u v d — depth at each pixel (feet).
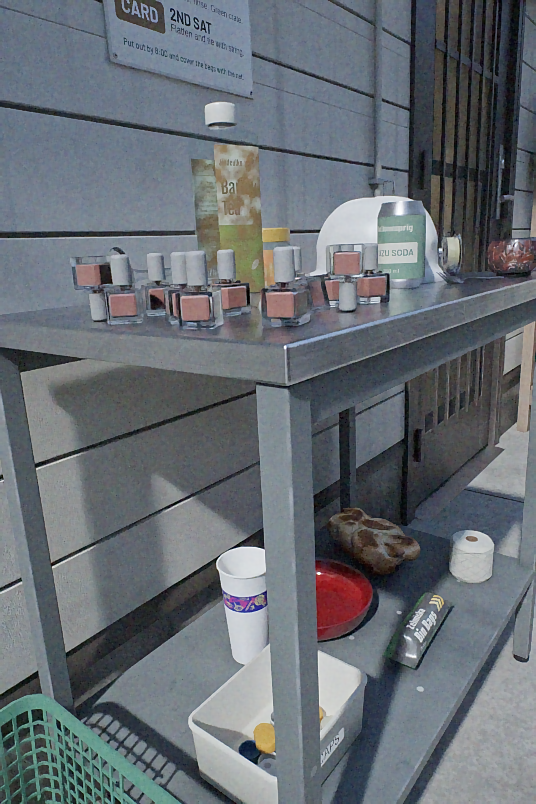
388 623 3.254
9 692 2.603
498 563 3.801
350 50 4.068
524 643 3.869
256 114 3.385
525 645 3.868
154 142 2.831
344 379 1.513
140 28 2.666
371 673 2.881
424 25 4.811
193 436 3.308
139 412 2.972
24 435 2.275
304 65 3.681
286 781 1.629
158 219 2.911
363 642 3.108
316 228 4.014
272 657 1.541
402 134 4.829
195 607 3.545
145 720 2.656
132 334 1.568
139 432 3.002
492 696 3.639
